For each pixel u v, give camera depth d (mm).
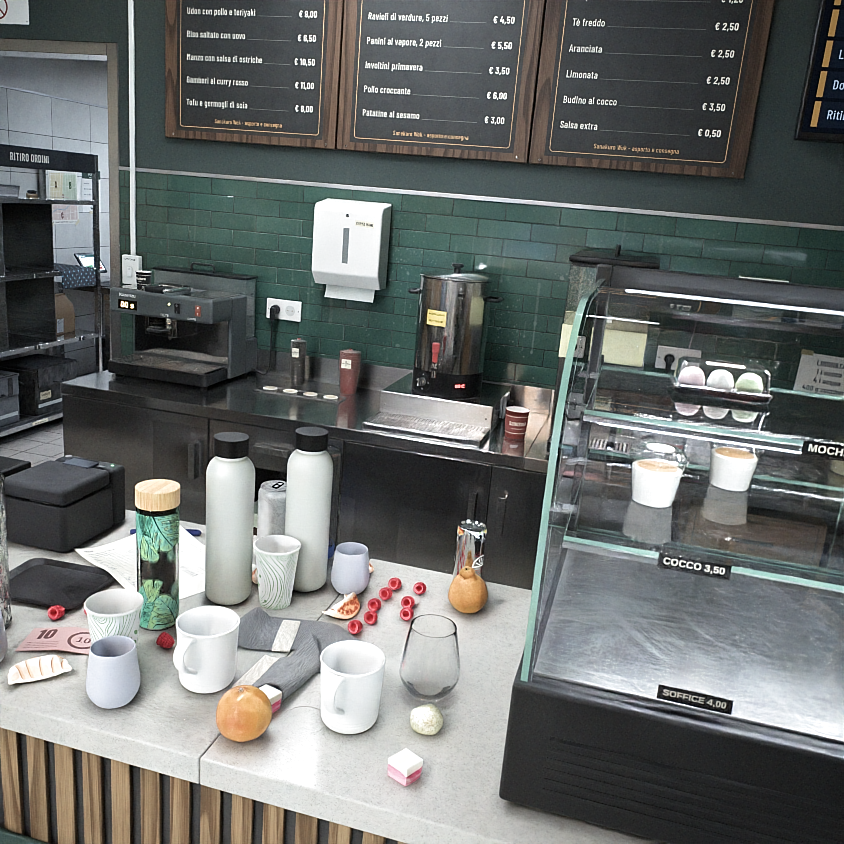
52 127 5550
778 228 2765
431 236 3092
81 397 2968
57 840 1201
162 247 3409
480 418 2774
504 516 2608
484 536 1478
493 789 1016
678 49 2696
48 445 5042
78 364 6169
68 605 1354
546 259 2997
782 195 2742
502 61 2853
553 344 3060
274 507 1534
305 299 3289
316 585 1464
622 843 946
